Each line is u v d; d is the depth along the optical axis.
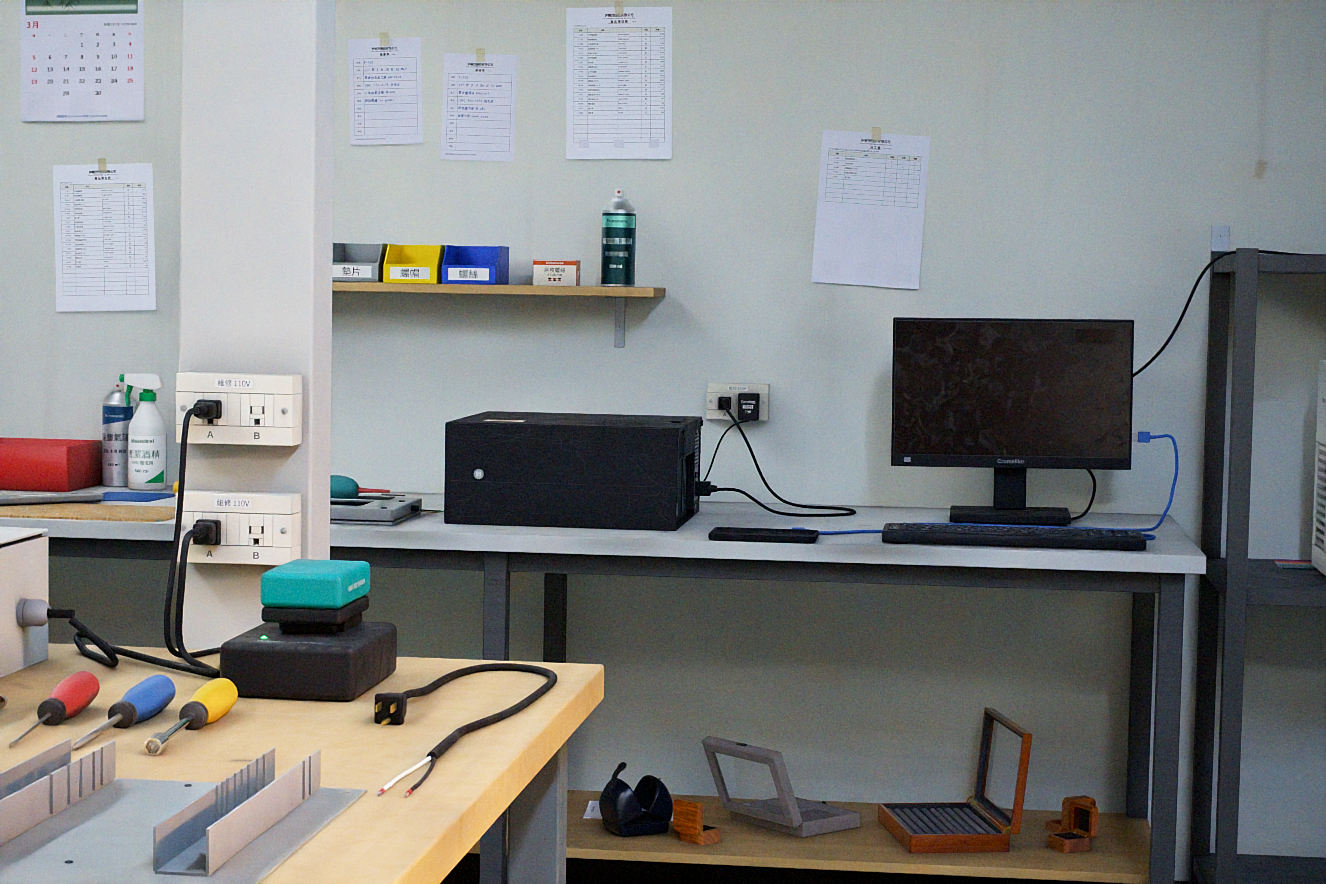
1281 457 4.807
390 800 1.796
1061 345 4.580
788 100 4.875
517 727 2.096
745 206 4.899
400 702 2.095
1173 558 4.104
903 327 4.613
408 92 4.964
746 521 4.540
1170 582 4.147
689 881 4.997
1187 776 4.870
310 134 2.499
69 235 5.068
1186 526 4.838
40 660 2.391
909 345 4.614
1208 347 4.787
